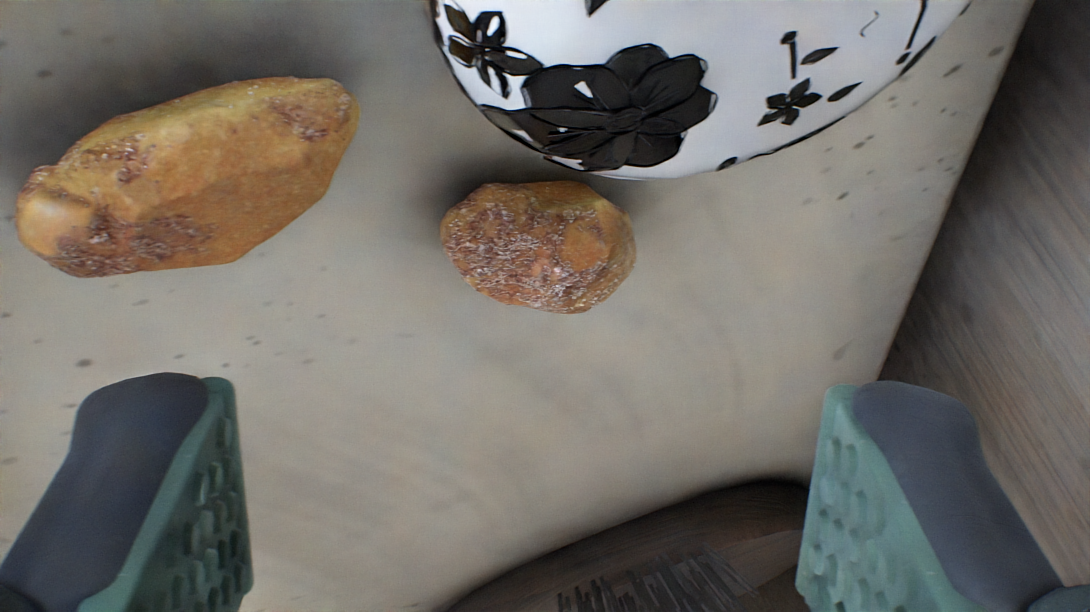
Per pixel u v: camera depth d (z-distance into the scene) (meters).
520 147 0.166
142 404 0.108
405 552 0.271
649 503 0.302
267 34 0.134
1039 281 0.224
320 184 0.134
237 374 0.187
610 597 0.301
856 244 0.226
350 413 0.210
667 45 0.116
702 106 0.126
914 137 0.202
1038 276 0.223
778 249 0.217
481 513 0.268
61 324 0.162
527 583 0.300
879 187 0.211
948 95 0.195
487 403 0.226
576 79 0.116
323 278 0.175
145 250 0.132
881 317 0.258
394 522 0.255
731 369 0.253
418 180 0.164
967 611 0.090
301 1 0.132
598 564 0.299
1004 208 0.227
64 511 0.096
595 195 0.172
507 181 0.171
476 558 0.290
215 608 0.109
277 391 0.196
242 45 0.134
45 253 0.130
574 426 0.248
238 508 0.117
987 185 0.230
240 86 0.131
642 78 0.118
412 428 0.223
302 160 0.130
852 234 0.222
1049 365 0.230
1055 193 0.209
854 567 0.110
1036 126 0.208
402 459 0.232
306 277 0.173
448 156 0.162
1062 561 0.250
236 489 0.118
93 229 0.128
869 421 0.111
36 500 0.197
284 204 0.134
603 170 0.132
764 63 0.124
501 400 0.227
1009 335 0.241
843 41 0.125
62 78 0.129
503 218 0.161
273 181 0.130
